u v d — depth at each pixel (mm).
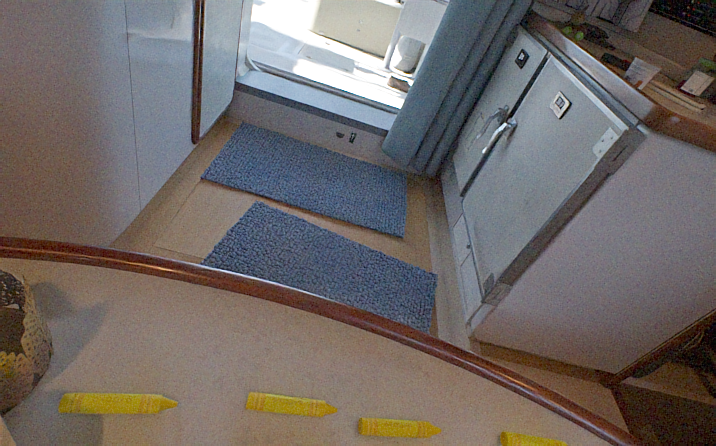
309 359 386
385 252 1597
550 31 1296
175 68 1212
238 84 1886
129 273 396
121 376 323
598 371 1453
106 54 856
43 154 867
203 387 336
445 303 1479
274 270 1340
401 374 405
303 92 2007
